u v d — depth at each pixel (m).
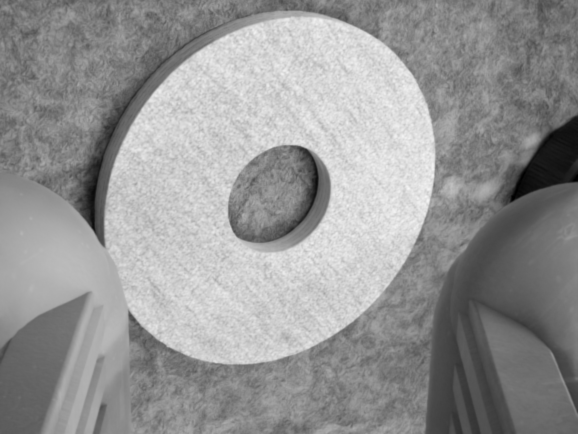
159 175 0.164
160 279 0.171
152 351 0.180
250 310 0.180
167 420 0.186
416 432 0.213
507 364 0.095
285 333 0.185
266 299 0.181
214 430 0.191
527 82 0.194
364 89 0.175
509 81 0.193
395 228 0.188
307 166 0.180
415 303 0.201
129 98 0.162
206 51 0.160
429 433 0.117
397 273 0.197
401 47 0.180
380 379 0.204
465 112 0.191
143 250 0.167
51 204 0.107
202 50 0.160
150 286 0.170
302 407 0.198
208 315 0.177
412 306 0.201
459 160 0.194
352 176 0.180
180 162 0.165
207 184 0.168
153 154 0.162
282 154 0.177
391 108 0.178
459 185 0.196
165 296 0.172
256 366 0.190
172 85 0.160
